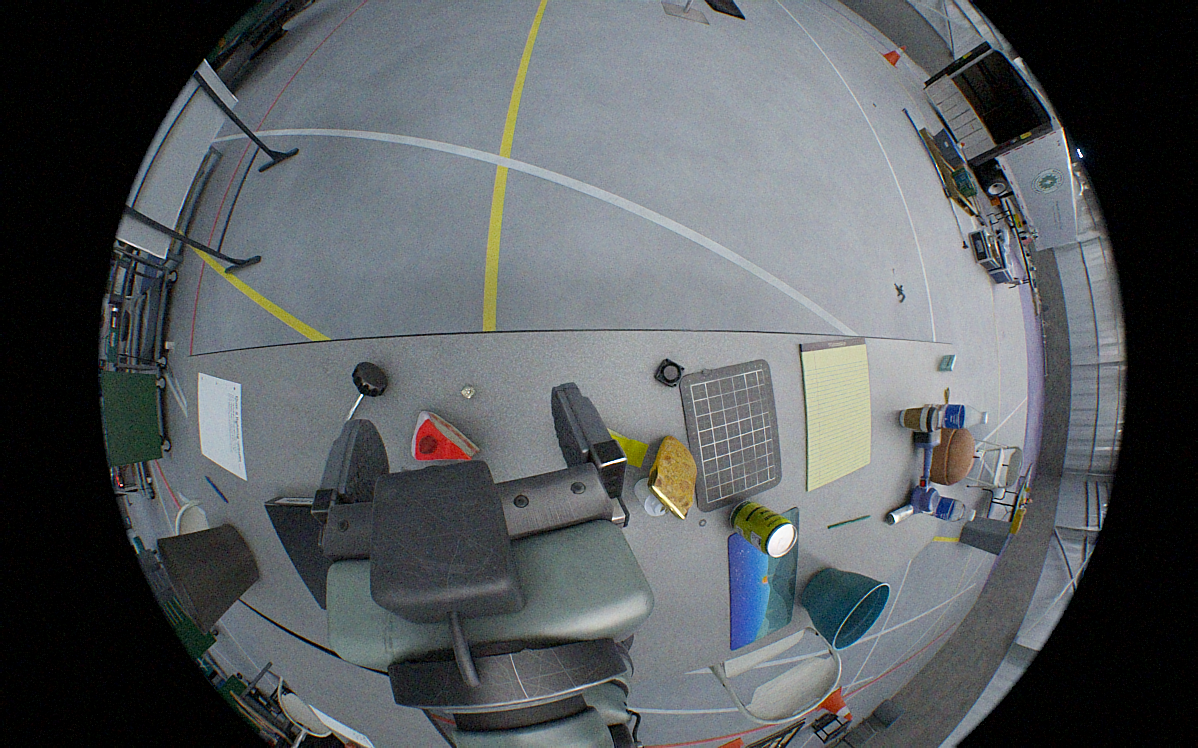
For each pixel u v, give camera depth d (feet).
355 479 0.309
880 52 8.402
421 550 0.166
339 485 0.277
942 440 1.952
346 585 0.168
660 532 1.569
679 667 1.548
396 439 1.364
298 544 1.059
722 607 1.615
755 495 1.674
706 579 1.603
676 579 1.572
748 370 1.684
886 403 1.922
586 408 0.437
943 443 1.924
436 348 1.425
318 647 1.046
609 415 1.554
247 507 1.059
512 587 0.166
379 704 1.065
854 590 1.329
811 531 1.747
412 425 1.385
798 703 1.760
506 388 1.477
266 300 3.087
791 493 1.721
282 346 1.231
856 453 1.817
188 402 0.910
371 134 3.493
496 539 0.186
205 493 0.897
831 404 1.780
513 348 1.491
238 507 1.028
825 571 1.727
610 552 0.248
